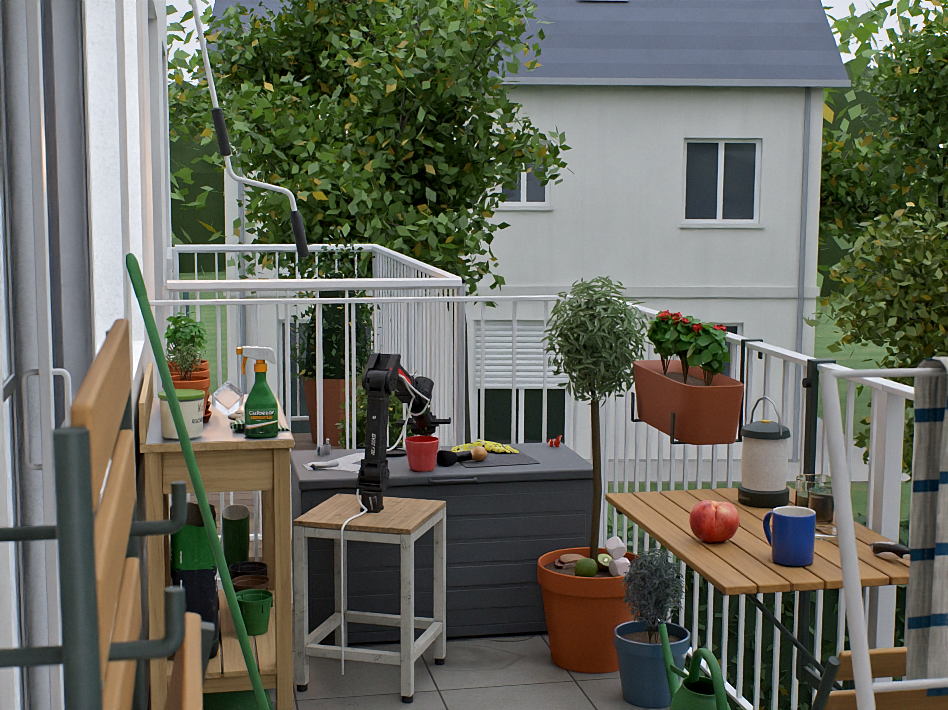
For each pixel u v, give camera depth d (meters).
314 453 4.538
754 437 2.958
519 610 4.351
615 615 4.003
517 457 4.482
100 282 2.921
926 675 1.199
